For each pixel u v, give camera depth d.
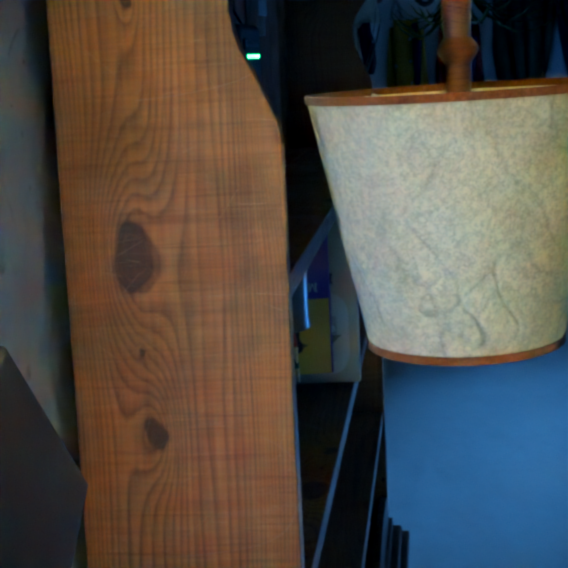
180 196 0.999
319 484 1.372
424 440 4.090
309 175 1.918
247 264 1.000
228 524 1.035
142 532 1.046
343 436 1.557
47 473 0.074
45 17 1.060
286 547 1.032
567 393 4.527
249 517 1.032
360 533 1.950
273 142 0.983
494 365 4.993
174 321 1.015
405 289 0.980
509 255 0.952
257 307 1.005
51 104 1.069
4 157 0.948
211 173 0.993
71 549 0.075
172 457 1.033
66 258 1.018
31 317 1.000
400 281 0.980
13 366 0.073
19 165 0.982
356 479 2.199
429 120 0.917
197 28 0.977
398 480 3.723
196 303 1.010
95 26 0.987
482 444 4.009
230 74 0.979
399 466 3.849
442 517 3.405
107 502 1.046
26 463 0.072
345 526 1.983
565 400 4.441
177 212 1.001
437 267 0.959
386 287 0.993
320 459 1.457
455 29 1.019
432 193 0.938
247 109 0.982
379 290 1.001
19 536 0.069
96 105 0.996
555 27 5.808
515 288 0.964
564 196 0.958
